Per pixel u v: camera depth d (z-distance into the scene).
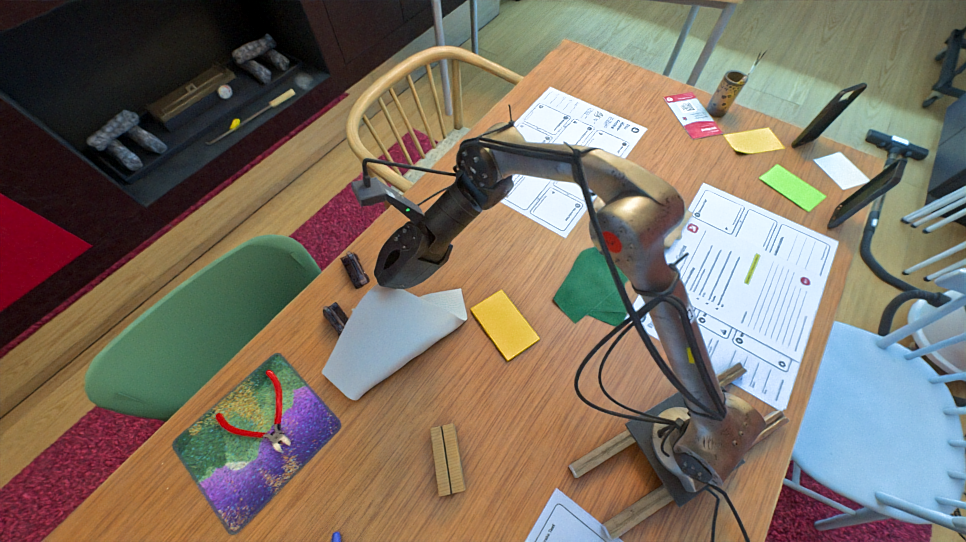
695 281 0.765
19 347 1.322
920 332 1.357
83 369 1.471
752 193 0.870
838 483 0.840
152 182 1.381
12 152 1.001
